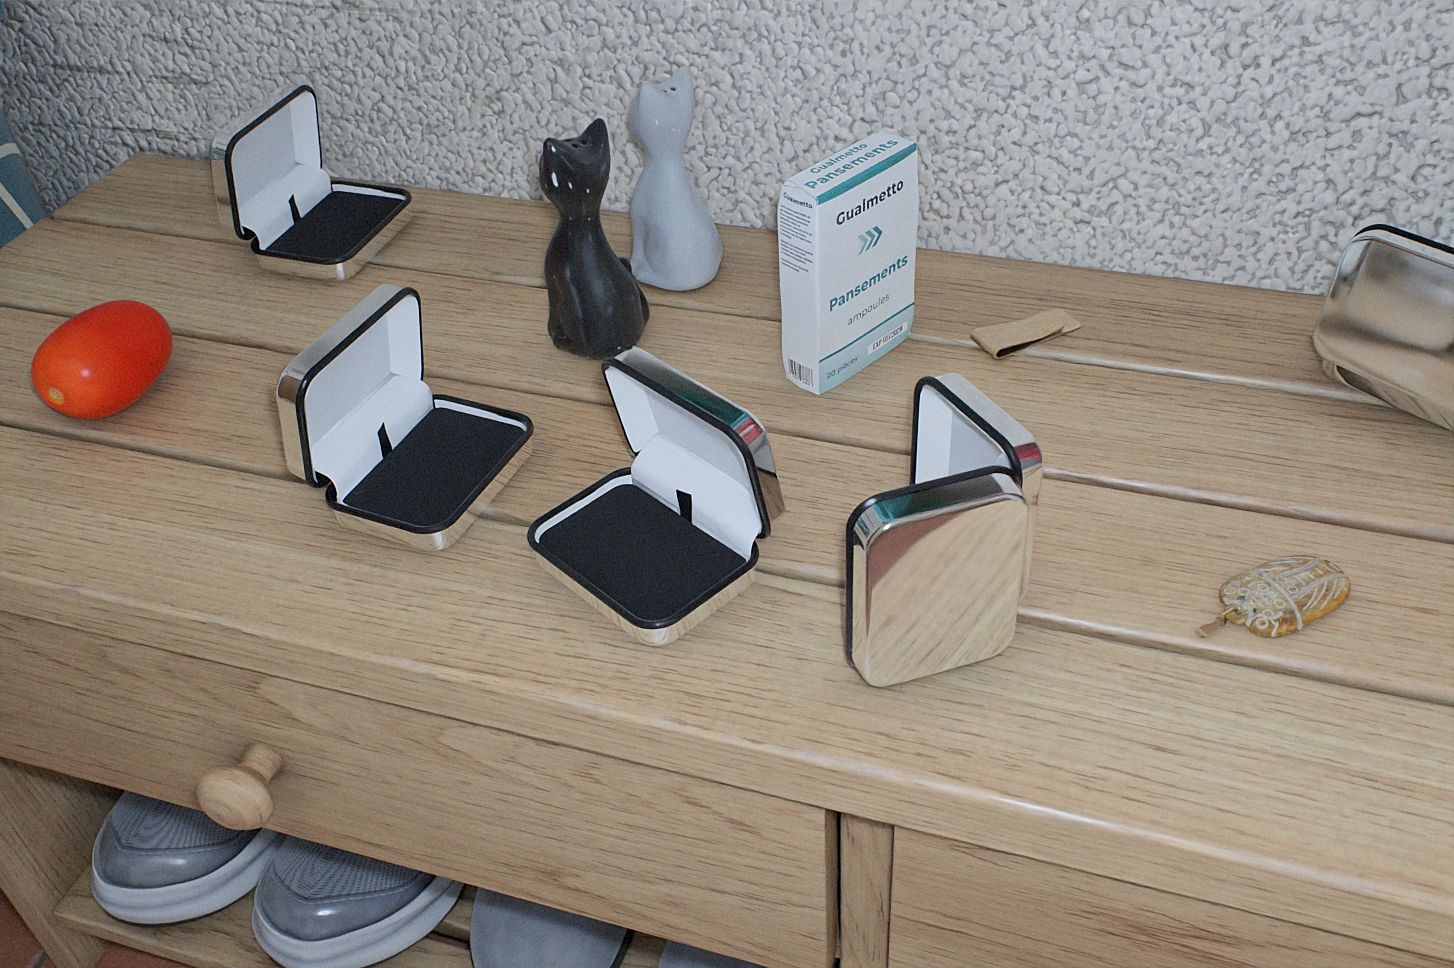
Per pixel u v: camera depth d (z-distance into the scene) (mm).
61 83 870
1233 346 650
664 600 522
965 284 705
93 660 606
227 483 608
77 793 882
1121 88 653
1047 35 648
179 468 619
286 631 535
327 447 582
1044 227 712
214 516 591
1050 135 679
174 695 603
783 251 599
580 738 511
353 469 583
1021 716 483
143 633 565
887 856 531
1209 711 480
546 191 622
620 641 521
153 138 874
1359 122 628
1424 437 590
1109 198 690
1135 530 554
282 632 535
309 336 698
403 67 777
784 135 727
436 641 526
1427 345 569
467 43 754
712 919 577
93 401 625
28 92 884
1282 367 635
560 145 603
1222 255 690
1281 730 472
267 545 575
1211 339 655
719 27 699
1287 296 680
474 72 764
